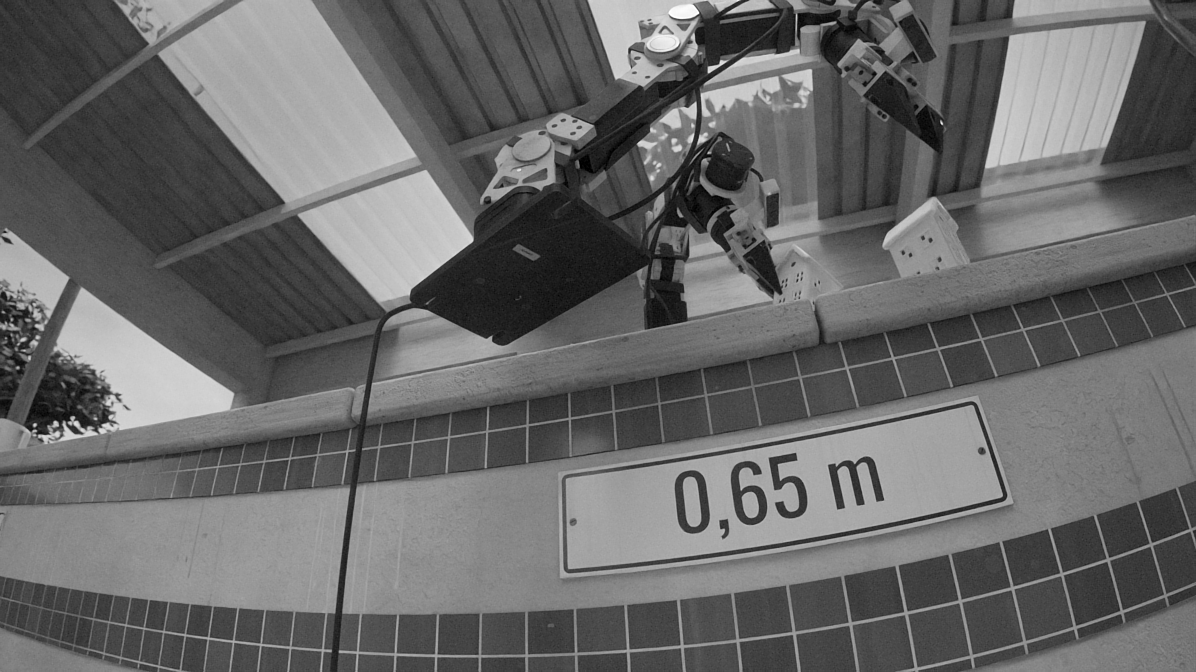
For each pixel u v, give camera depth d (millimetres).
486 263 544
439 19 2717
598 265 552
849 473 506
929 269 635
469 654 522
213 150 3220
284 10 2587
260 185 3480
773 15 705
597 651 492
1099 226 3284
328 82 2931
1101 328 484
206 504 731
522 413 653
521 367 659
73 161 3168
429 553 597
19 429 1255
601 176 672
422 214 3772
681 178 877
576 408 635
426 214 3804
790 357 588
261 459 738
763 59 2890
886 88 559
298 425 721
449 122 3194
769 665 442
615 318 4167
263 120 3096
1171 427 411
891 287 568
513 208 553
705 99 3105
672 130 3278
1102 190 3405
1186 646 313
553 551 560
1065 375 479
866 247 3827
